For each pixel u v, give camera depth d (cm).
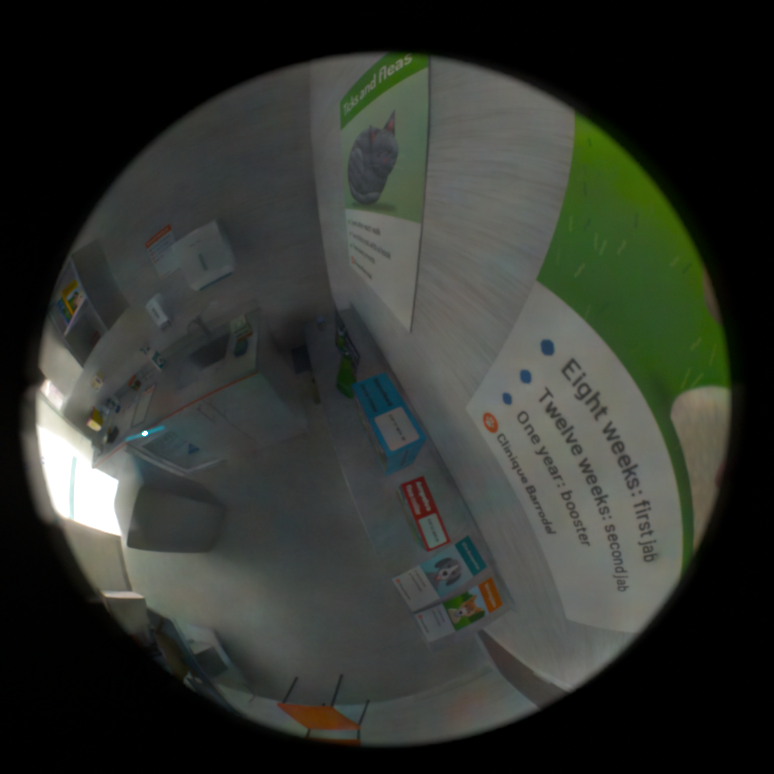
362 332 70.0
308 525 119.3
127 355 60.9
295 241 85.2
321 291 120.8
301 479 137.7
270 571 95.8
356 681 39.6
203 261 57.7
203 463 122.6
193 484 104.7
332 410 52.9
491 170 7.5
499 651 28.0
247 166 33.5
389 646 65.9
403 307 35.0
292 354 140.5
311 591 91.2
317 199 67.8
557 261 8.3
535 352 13.9
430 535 25.3
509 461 21.3
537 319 12.4
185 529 72.5
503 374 18.7
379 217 27.6
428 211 17.6
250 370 78.7
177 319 77.7
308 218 76.5
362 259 44.7
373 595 92.5
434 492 41.6
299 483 136.0
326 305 131.6
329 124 17.6
